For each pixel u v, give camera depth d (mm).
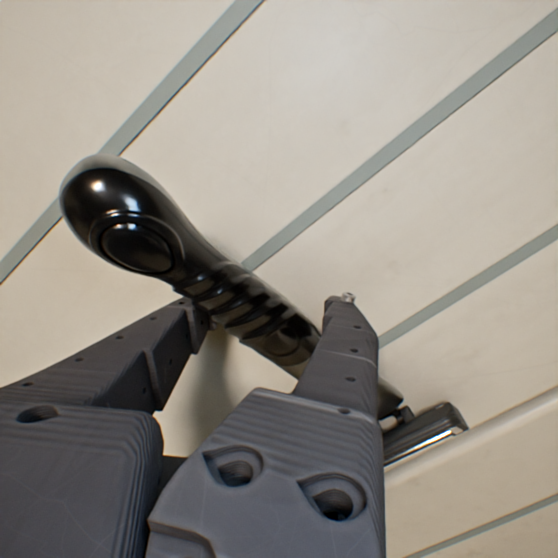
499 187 105
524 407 144
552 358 129
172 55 94
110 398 69
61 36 93
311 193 108
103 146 104
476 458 151
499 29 89
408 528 172
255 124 100
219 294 86
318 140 101
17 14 91
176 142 103
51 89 98
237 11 89
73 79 97
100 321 129
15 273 122
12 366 139
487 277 116
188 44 93
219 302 88
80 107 100
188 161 105
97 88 98
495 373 133
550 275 116
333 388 69
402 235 112
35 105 100
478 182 105
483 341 127
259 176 106
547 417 141
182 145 103
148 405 84
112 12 90
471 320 124
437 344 128
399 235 112
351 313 96
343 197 107
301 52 93
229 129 101
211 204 110
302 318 106
